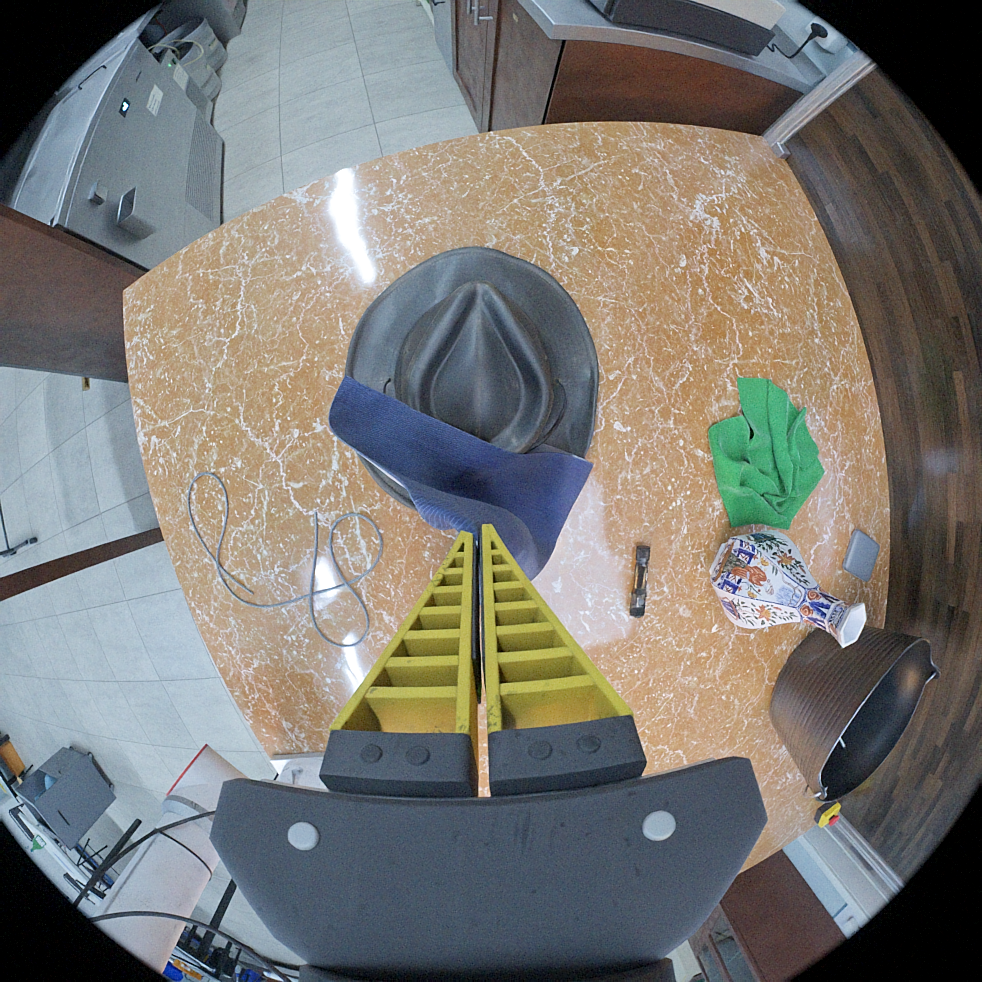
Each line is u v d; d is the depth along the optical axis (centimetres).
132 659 134.0
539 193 48.5
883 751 38.5
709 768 5.4
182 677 135.1
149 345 48.7
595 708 8.7
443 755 7.1
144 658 134.0
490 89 77.4
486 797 6.8
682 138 47.4
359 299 49.6
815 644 52.6
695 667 56.3
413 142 116.9
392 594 53.6
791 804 63.2
